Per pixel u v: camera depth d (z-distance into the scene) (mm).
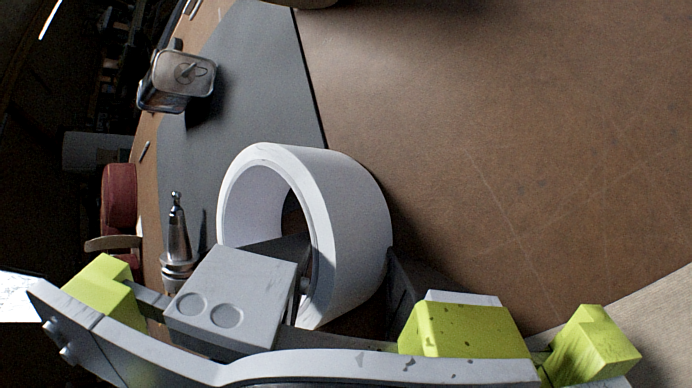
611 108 76
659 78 61
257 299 55
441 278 100
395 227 143
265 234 187
